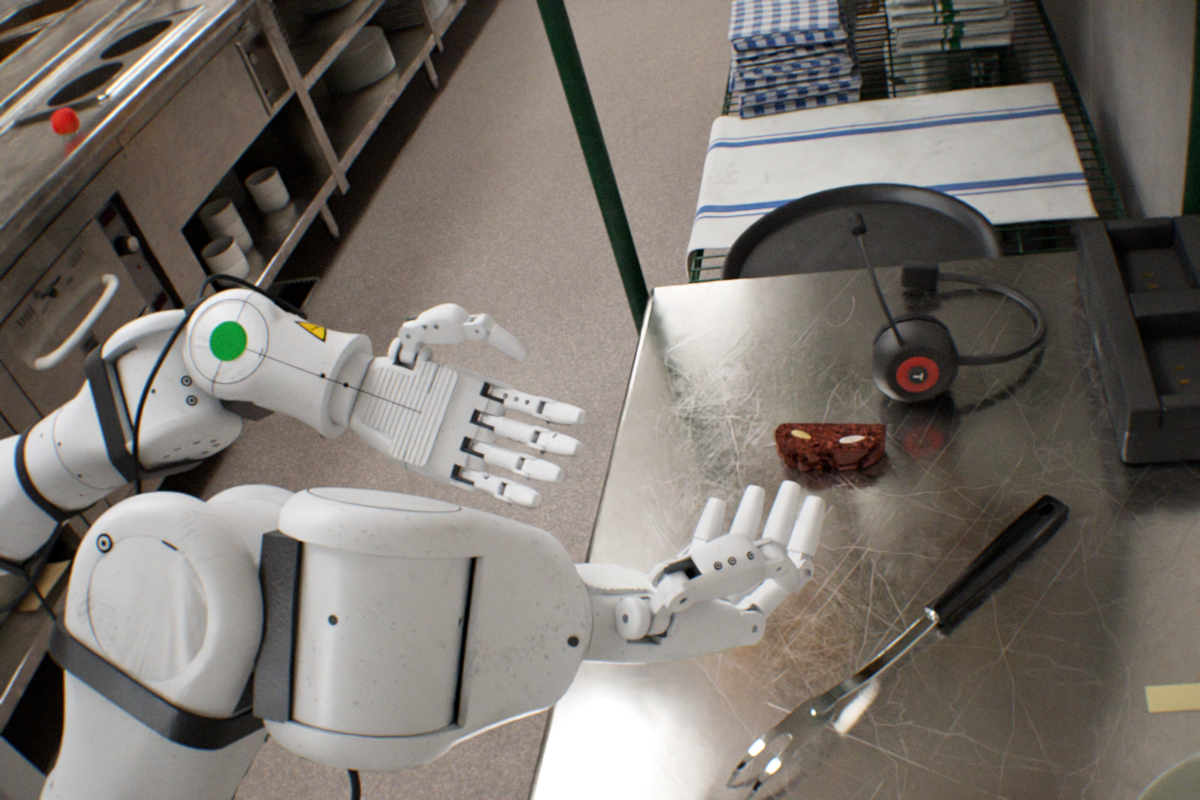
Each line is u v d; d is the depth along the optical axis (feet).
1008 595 2.240
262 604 1.193
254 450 8.369
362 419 2.324
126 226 7.359
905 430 2.696
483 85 12.794
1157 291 2.660
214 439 2.384
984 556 2.284
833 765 2.057
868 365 2.916
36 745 6.518
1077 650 2.088
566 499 7.046
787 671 2.256
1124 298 2.557
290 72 9.467
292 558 1.188
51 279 6.527
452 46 14.185
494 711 1.300
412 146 11.967
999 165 4.862
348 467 7.892
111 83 7.608
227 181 9.960
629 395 3.087
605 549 2.663
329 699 1.172
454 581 1.239
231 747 1.262
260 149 10.199
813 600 2.379
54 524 2.681
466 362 8.502
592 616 1.421
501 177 10.775
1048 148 4.865
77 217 6.787
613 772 2.178
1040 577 2.250
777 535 1.729
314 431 8.345
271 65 9.292
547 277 9.128
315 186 10.062
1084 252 2.751
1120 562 2.215
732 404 2.943
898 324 2.665
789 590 1.573
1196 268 2.566
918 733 2.057
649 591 1.503
